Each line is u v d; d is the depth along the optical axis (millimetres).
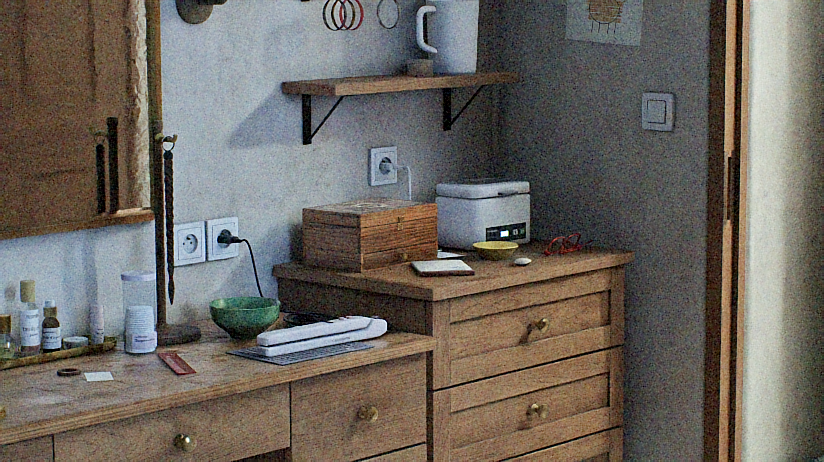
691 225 4118
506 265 3956
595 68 4251
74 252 3611
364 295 3828
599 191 4280
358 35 4113
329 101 4067
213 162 3845
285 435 3423
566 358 4041
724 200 4056
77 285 3624
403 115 4239
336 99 4082
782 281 5455
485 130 4447
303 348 3522
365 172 4168
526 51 4382
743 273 4114
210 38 3809
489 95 4446
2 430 2951
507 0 4405
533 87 4379
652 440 4252
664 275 4182
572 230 4345
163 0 3712
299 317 3815
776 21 5308
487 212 4138
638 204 4210
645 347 4238
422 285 3717
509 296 3870
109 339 3603
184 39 3760
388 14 4175
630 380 4277
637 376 4262
